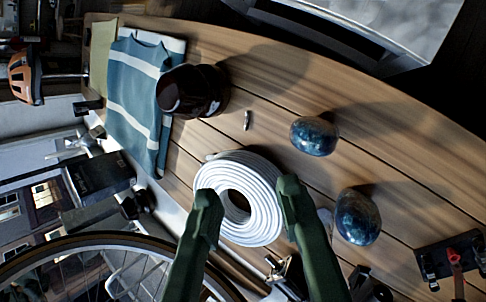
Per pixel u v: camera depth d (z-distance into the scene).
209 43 0.285
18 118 0.560
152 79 0.364
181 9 0.969
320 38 0.459
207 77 0.248
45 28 1.935
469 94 0.354
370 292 0.144
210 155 0.326
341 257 0.237
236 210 0.310
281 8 0.669
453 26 0.337
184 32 0.310
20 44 1.047
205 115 0.276
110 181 0.489
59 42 2.052
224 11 0.819
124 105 0.457
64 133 0.760
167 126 0.374
